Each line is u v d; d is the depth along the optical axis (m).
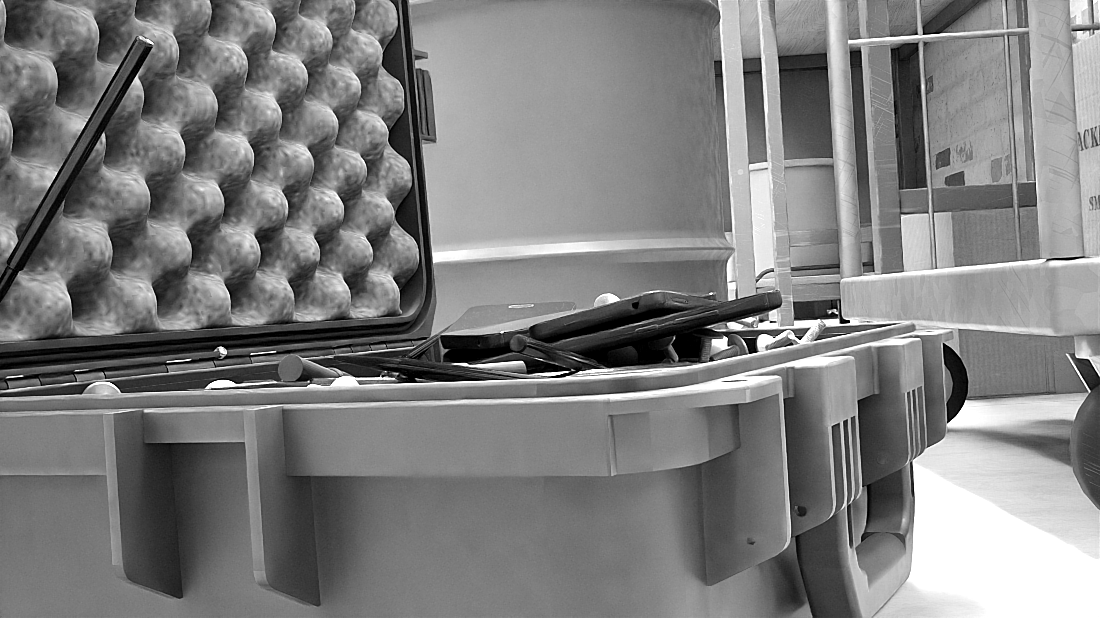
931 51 3.874
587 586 0.377
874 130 1.591
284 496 0.403
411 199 0.844
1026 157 2.567
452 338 0.721
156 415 0.427
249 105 0.715
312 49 0.766
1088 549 0.746
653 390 0.370
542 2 1.459
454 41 1.478
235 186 0.706
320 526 0.415
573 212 1.465
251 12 0.718
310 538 0.414
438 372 0.480
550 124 1.462
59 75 0.611
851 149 1.402
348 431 0.394
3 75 0.571
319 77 0.787
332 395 0.402
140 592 0.450
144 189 0.626
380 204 0.812
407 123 0.844
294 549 0.406
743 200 2.781
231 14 0.717
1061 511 0.870
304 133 0.762
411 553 0.400
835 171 1.410
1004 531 0.814
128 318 0.615
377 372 0.768
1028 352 1.709
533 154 1.462
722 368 0.407
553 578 0.380
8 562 0.477
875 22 1.589
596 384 0.367
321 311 0.757
